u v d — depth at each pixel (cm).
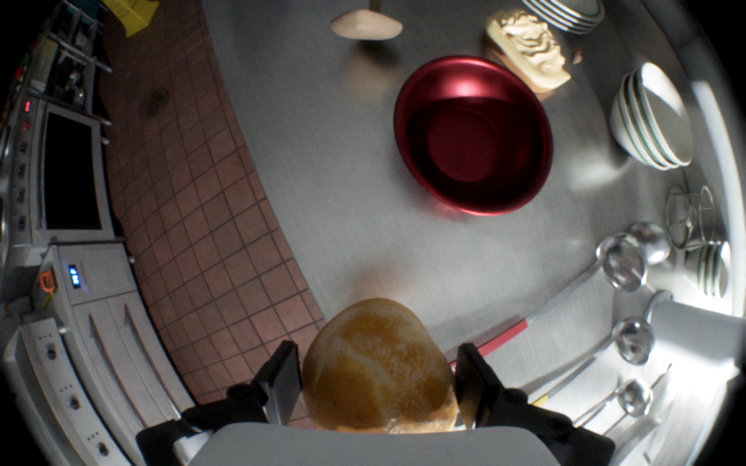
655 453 22.5
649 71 17.0
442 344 27.8
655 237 20.6
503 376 27.6
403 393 10.5
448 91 25.7
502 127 26.4
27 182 47.8
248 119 28.3
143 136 122.6
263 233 119.8
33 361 32.6
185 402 105.1
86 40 105.7
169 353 123.7
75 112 86.8
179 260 121.9
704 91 13.7
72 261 71.7
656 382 26.7
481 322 27.6
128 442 59.0
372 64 27.7
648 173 26.2
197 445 6.4
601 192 26.7
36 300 59.0
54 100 64.5
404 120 23.1
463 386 11.1
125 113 123.1
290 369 11.4
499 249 27.4
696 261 22.2
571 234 27.0
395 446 5.7
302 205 28.1
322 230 28.1
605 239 24.4
